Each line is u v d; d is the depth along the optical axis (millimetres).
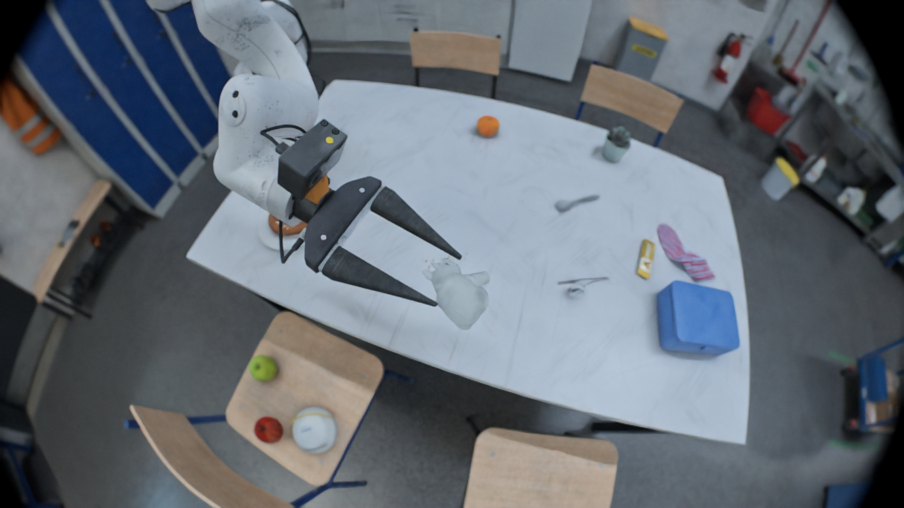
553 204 679
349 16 2185
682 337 462
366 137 803
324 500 990
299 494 995
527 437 708
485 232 646
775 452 903
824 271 1360
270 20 274
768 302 1289
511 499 638
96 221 1445
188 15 1223
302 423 679
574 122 826
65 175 1099
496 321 558
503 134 794
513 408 1154
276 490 996
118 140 1177
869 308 1160
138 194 1446
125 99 1113
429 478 1038
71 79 722
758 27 1261
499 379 510
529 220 659
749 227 1541
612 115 2020
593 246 626
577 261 610
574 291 565
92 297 1414
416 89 913
